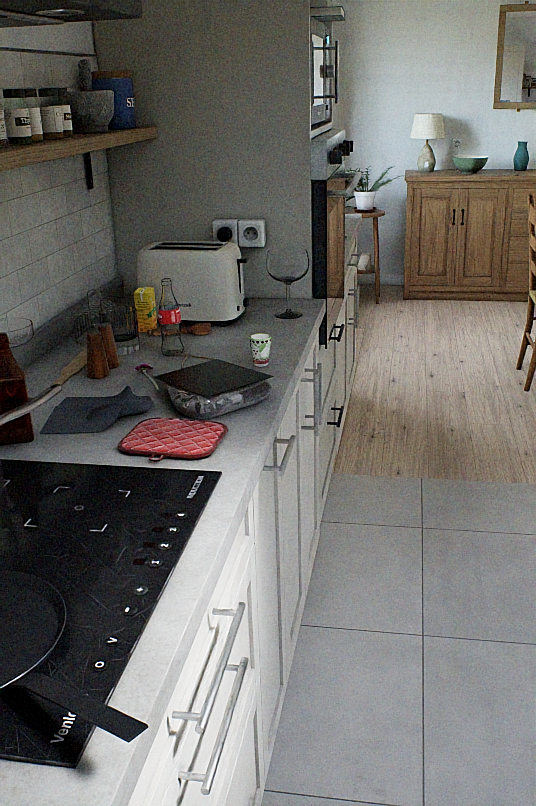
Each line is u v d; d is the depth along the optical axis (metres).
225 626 1.190
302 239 2.186
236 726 1.323
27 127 1.474
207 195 2.184
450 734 1.903
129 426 1.427
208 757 1.145
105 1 0.964
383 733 1.913
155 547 1.036
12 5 0.882
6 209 1.658
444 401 3.897
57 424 1.441
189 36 2.032
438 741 1.883
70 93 1.773
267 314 2.101
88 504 1.149
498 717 1.949
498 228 5.429
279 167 2.122
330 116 2.594
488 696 2.017
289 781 1.786
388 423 3.664
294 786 1.773
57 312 1.924
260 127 2.090
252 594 1.400
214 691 0.948
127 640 0.861
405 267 5.643
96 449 1.339
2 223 1.644
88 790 0.682
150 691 0.795
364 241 6.097
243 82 2.054
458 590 2.446
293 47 2.000
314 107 2.172
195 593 0.949
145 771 0.851
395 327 5.097
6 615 0.903
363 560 2.617
